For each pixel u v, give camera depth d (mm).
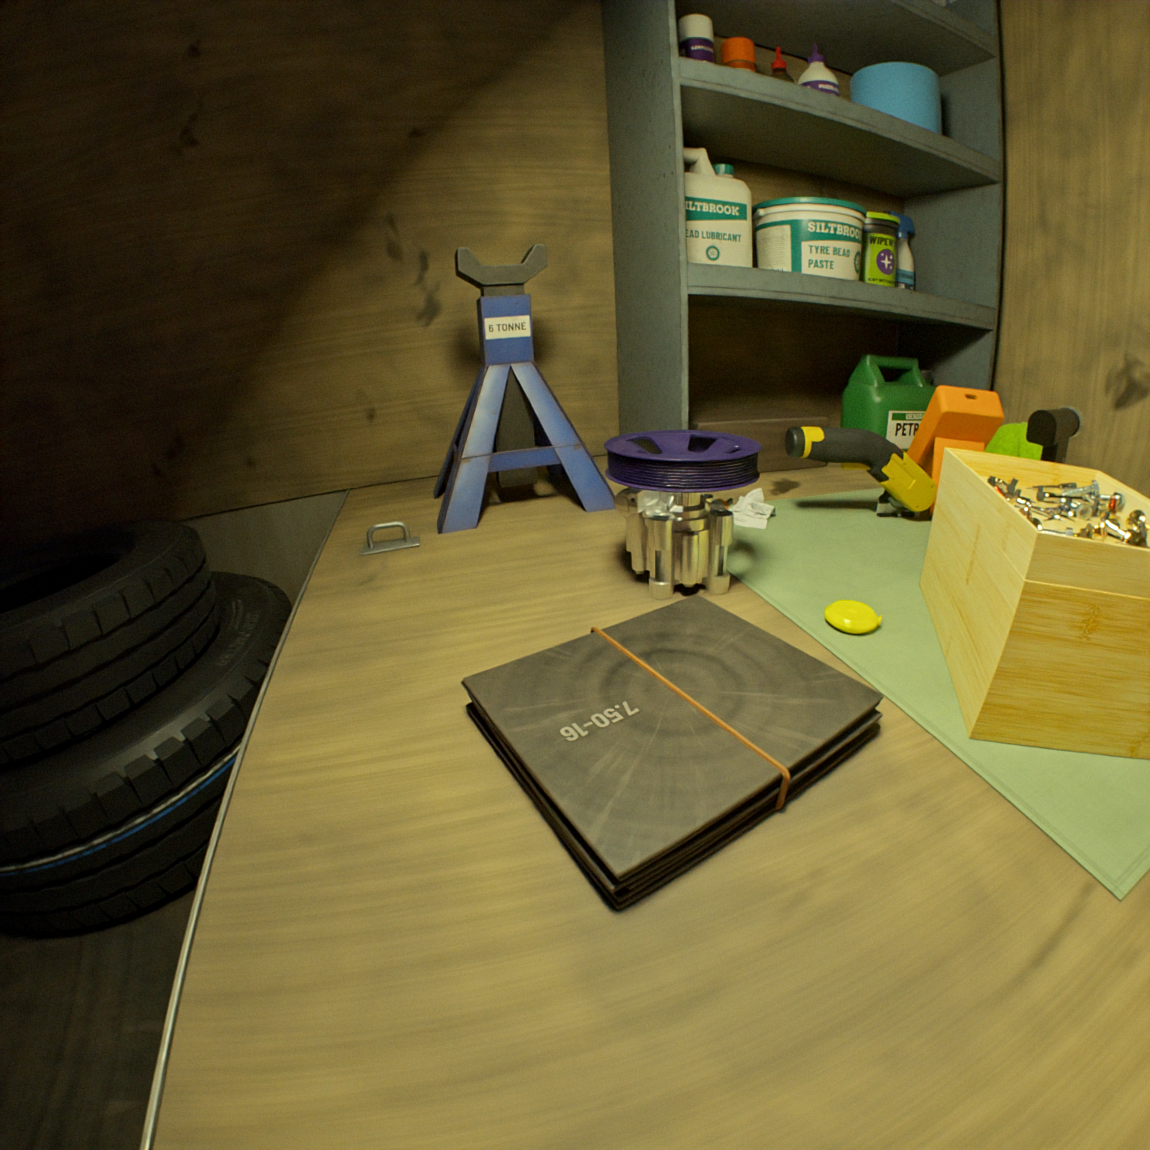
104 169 594
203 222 708
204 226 712
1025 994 156
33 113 493
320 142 709
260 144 676
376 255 839
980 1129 115
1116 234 623
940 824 252
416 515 810
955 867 225
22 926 355
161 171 636
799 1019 173
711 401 1146
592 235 929
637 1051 169
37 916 353
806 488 860
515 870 255
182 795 448
